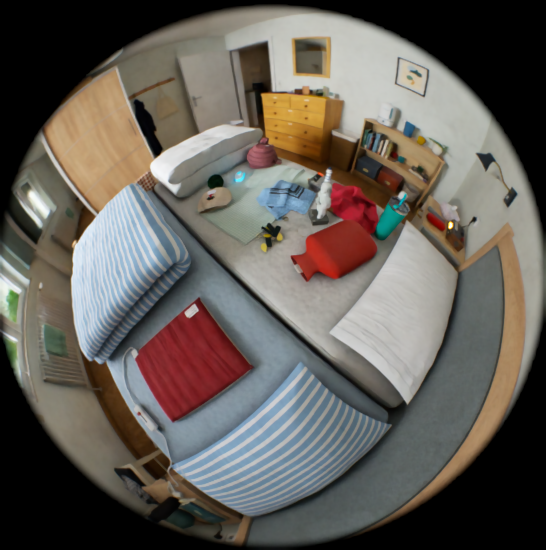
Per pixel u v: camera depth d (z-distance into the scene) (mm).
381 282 489
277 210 715
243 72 2373
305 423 309
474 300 319
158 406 407
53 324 607
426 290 420
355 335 434
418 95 438
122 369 459
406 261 489
